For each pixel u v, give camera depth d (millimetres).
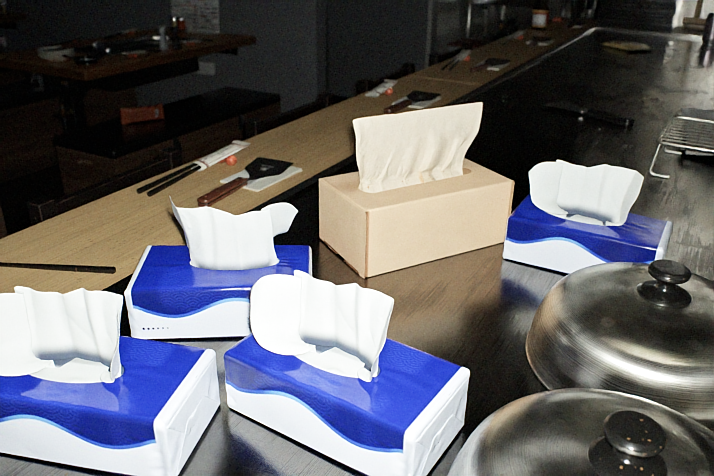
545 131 1410
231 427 562
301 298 564
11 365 511
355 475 514
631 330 569
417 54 4640
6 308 514
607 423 410
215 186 1075
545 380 615
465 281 802
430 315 730
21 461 521
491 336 694
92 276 793
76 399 497
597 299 612
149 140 2792
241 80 3820
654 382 540
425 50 4599
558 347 601
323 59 3571
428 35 4546
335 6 4821
